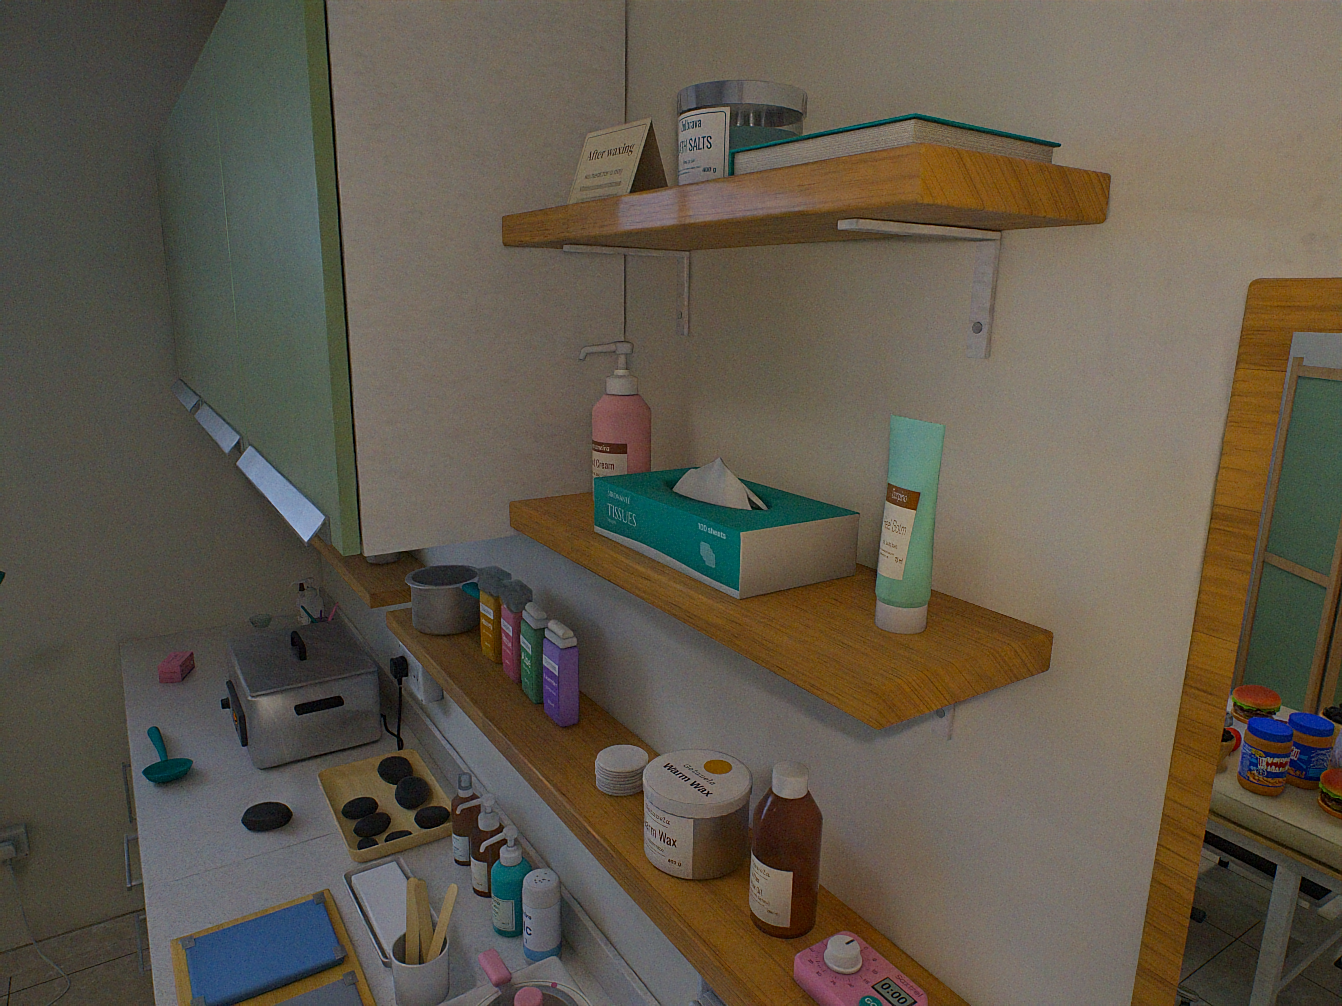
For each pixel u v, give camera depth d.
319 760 1.778
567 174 0.906
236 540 2.476
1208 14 0.454
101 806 2.423
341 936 1.275
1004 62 0.555
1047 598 0.572
